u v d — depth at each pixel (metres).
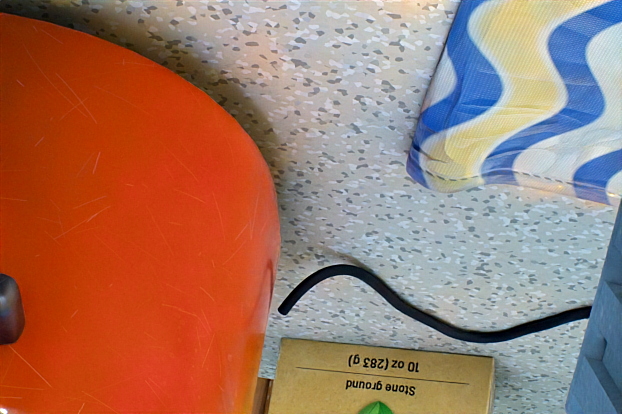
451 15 0.505
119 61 0.529
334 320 0.786
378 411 0.792
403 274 0.716
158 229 0.517
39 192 0.494
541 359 0.791
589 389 0.074
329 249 0.703
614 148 0.563
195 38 0.547
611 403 0.071
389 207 0.651
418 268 0.706
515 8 0.489
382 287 0.725
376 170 0.621
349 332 0.799
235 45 0.547
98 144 0.511
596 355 0.075
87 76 0.518
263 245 0.587
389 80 0.552
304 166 0.628
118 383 0.489
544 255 0.670
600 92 0.528
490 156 0.574
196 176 0.538
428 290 0.729
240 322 0.562
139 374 0.497
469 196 0.629
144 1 0.529
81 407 0.476
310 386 0.805
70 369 0.478
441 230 0.664
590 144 0.563
